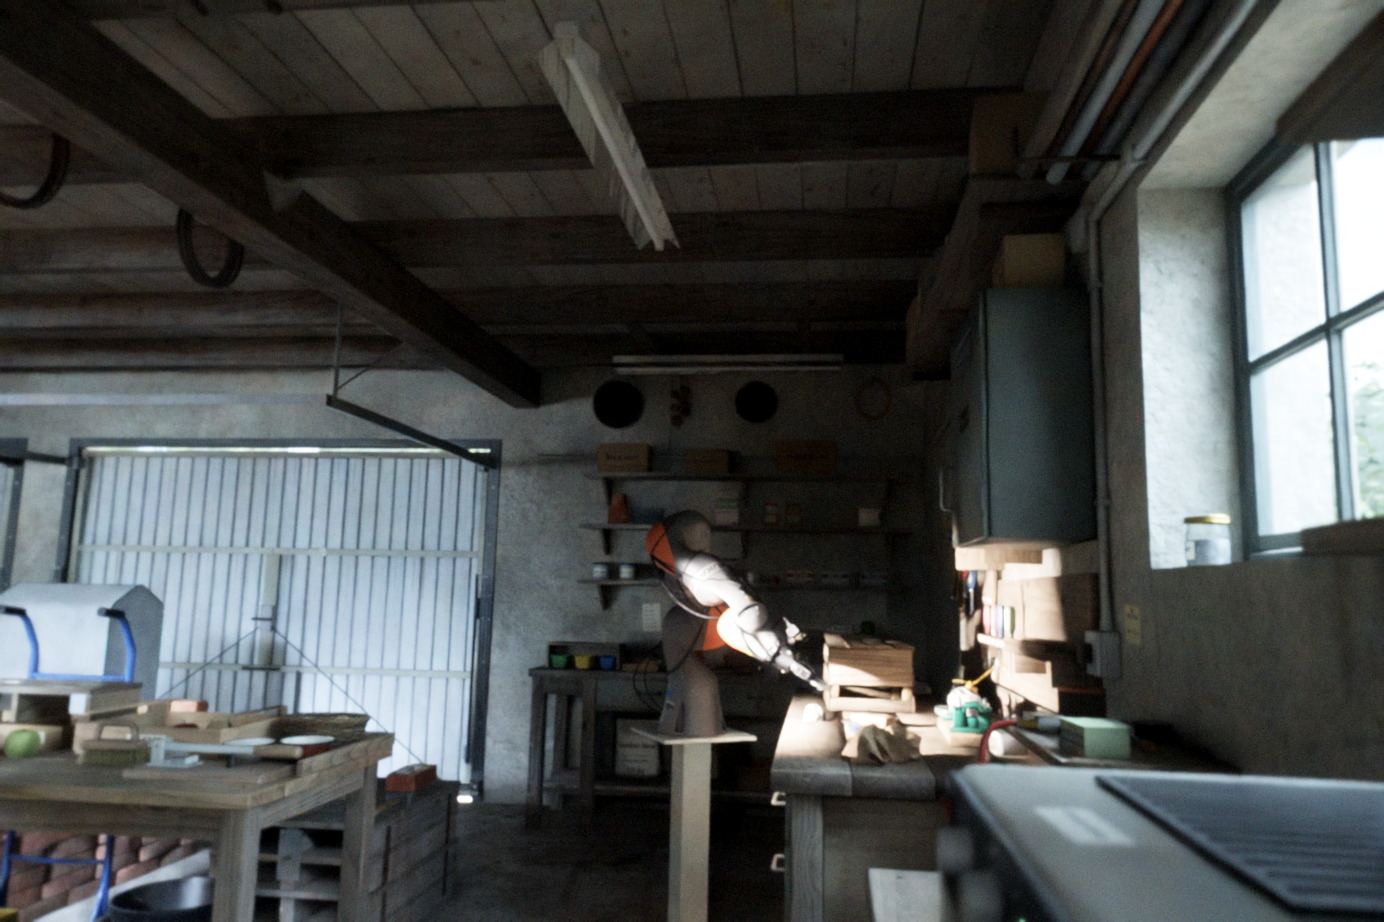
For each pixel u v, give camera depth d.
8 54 2.067
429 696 5.764
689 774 3.201
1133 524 1.777
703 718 3.185
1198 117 1.507
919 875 1.253
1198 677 1.466
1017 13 2.469
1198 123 1.526
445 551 5.835
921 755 2.233
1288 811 0.527
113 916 2.879
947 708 3.019
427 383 5.983
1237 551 1.664
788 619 5.511
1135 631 1.759
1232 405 1.698
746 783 5.010
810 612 5.501
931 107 2.831
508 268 4.518
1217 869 0.422
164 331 5.819
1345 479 1.359
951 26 2.533
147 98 2.484
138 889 3.075
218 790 2.043
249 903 2.054
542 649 5.663
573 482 5.780
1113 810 0.536
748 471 5.658
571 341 5.621
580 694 5.041
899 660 3.009
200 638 6.006
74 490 6.178
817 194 3.607
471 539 5.861
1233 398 1.699
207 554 6.078
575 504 5.759
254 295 4.948
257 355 5.856
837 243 3.706
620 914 3.700
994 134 2.122
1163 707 1.616
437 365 5.744
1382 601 0.986
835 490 5.580
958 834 0.561
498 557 5.773
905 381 5.617
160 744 2.201
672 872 3.210
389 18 2.556
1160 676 1.631
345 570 5.951
